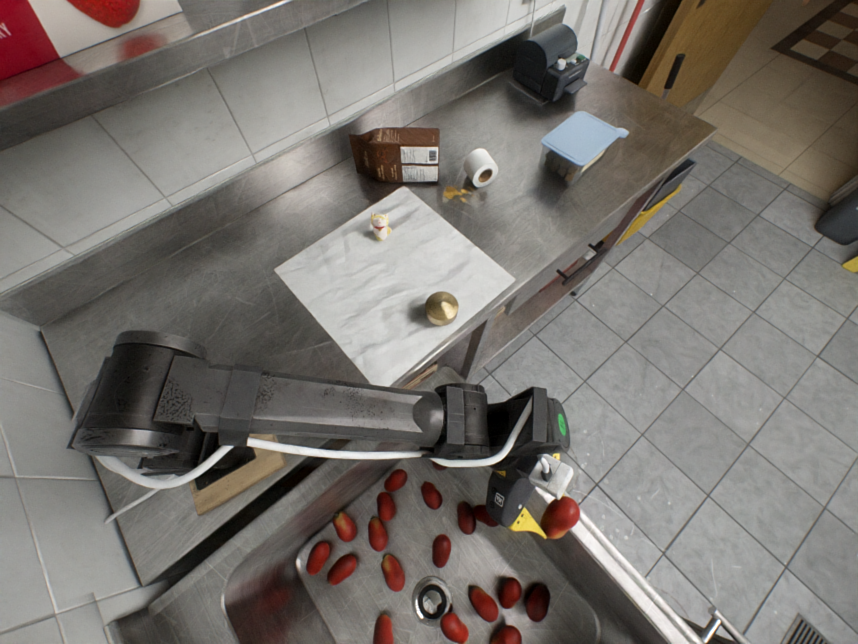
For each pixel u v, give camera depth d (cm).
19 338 69.2
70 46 34.4
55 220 64.1
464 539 80.4
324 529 81.7
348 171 92.3
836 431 148.6
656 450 146.3
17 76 33.3
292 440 63.1
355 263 79.4
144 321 73.9
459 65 97.3
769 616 122.6
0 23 30.9
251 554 56.5
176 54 36.3
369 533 78.1
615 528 134.4
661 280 181.9
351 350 70.3
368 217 85.2
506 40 102.1
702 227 196.5
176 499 59.2
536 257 79.6
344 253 80.7
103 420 23.2
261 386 27.9
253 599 59.9
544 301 152.3
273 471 59.5
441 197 87.9
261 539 56.6
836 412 152.0
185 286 77.5
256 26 38.9
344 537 77.6
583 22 121.3
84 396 28.6
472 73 102.4
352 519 82.5
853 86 247.7
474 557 78.9
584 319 172.9
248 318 73.9
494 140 96.7
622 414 152.7
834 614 122.7
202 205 77.9
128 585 54.3
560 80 97.2
